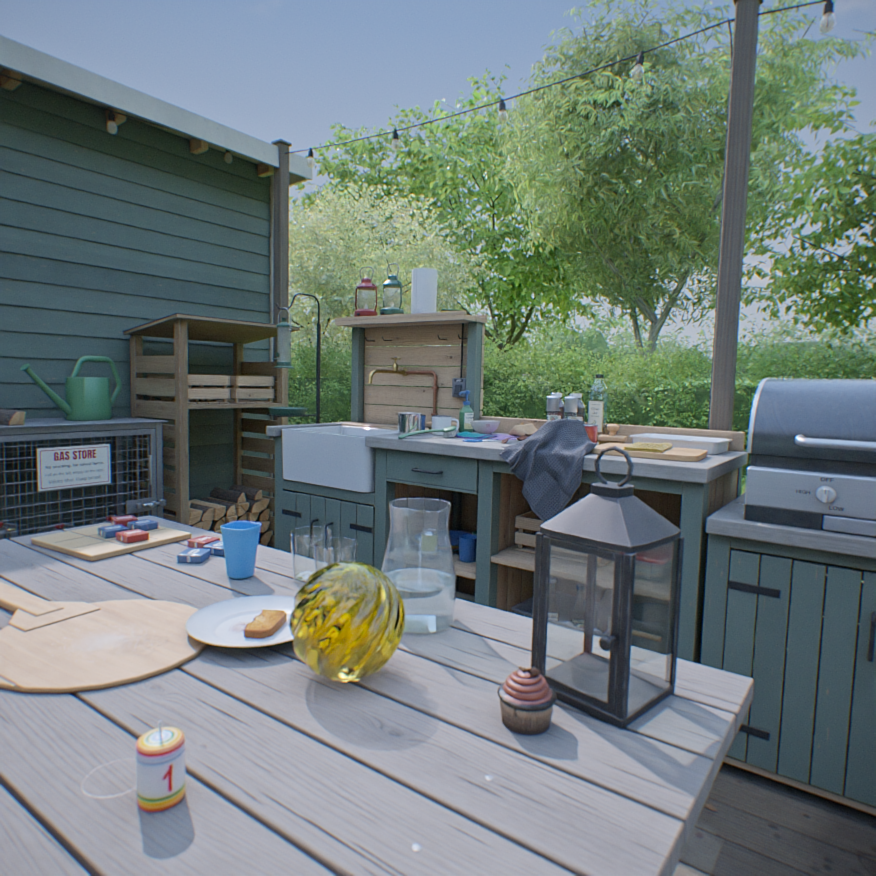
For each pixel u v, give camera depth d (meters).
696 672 0.841
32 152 2.887
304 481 2.790
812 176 11.374
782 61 12.363
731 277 2.296
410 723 0.698
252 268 3.910
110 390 3.257
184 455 3.083
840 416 1.634
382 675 0.810
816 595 1.644
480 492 2.254
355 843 0.515
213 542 1.371
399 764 0.622
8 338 2.866
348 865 0.491
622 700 0.693
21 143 2.850
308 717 0.705
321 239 16.036
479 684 0.792
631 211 14.140
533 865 0.496
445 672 0.823
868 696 1.588
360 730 0.681
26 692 0.741
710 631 1.811
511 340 31.936
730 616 1.772
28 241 2.902
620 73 13.477
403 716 0.712
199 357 3.657
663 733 0.690
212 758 0.625
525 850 0.512
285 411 3.102
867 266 12.122
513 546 2.395
